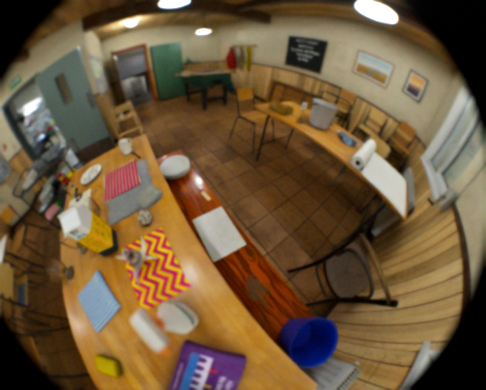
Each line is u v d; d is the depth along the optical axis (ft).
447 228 0.725
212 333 1.076
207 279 1.440
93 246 1.234
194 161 6.315
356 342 1.107
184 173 3.588
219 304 1.277
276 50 7.927
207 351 0.875
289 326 1.528
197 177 3.625
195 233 2.723
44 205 2.475
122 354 0.730
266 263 2.408
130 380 0.523
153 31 7.224
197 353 0.852
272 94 10.741
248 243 2.639
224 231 2.774
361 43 3.278
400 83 2.942
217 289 1.377
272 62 8.976
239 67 11.597
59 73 2.203
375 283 2.015
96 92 4.729
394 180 2.688
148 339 0.454
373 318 1.263
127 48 7.166
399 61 2.211
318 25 4.288
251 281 2.214
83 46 2.334
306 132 3.602
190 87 13.813
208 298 1.311
